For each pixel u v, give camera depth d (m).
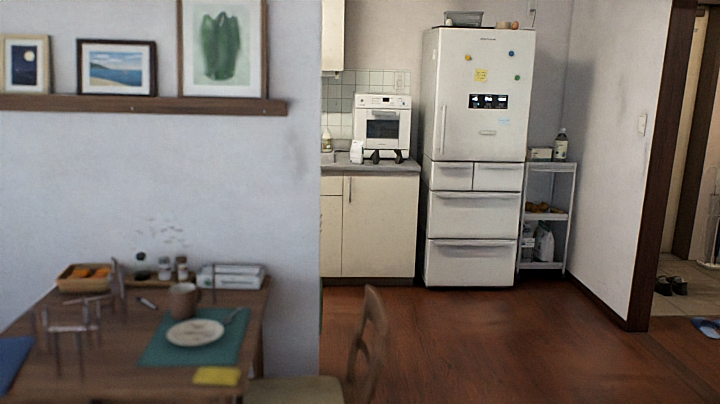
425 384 2.831
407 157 4.018
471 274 3.949
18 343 1.635
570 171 4.015
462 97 3.663
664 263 4.679
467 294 3.944
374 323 1.911
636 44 3.373
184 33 1.990
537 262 4.232
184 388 1.455
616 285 3.574
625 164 3.482
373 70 4.259
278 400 1.830
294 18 2.031
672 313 3.729
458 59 3.606
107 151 2.097
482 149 3.750
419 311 3.655
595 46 3.883
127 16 1.994
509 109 3.700
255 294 2.043
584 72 4.043
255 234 2.205
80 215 2.145
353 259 3.934
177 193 2.149
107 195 2.134
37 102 1.941
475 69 3.627
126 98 1.957
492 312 3.670
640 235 3.303
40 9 1.972
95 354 1.607
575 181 4.169
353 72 4.253
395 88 4.294
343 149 4.336
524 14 4.239
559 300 3.885
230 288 2.089
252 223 2.194
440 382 2.852
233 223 2.190
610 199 3.659
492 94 3.669
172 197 2.151
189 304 1.815
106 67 2.003
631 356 3.159
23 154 2.080
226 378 1.481
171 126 2.091
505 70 3.640
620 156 3.542
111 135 2.085
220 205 2.170
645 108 3.272
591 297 3.884
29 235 2.150
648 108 3.242
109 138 2.087
